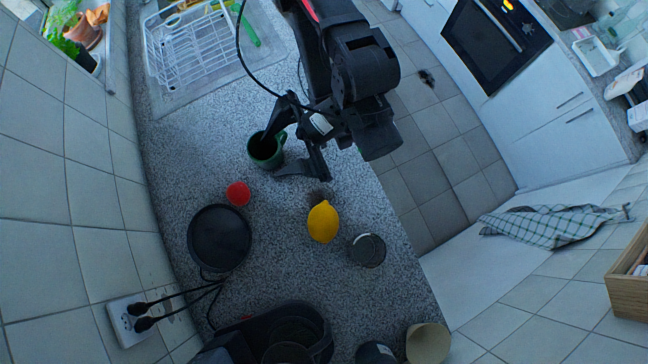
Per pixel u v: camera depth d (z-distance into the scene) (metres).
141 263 0.485
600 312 0.286
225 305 0.573
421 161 1.587
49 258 0.264
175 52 0.758
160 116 0.691
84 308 0.288
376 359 0.448
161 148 0.671
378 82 0.258
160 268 0.546
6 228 0.208
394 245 0.599
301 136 0.389
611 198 0.584
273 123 0.399
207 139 0.672
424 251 1.460
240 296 0.578
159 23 0.793
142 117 0.698
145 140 0.679
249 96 0.698
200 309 0.570
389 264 0.589
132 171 0.594
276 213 0.622
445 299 0.752
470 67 1.398
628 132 0.659
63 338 0.227
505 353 0.369
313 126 0.353
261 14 0.773
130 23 0.811
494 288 0.630
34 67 0.317
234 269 0.593
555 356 0.282
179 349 0.456
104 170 0.477
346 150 0.655
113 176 0.504
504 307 0.514
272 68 0.719
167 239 0.611
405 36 1.829
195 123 0.685
